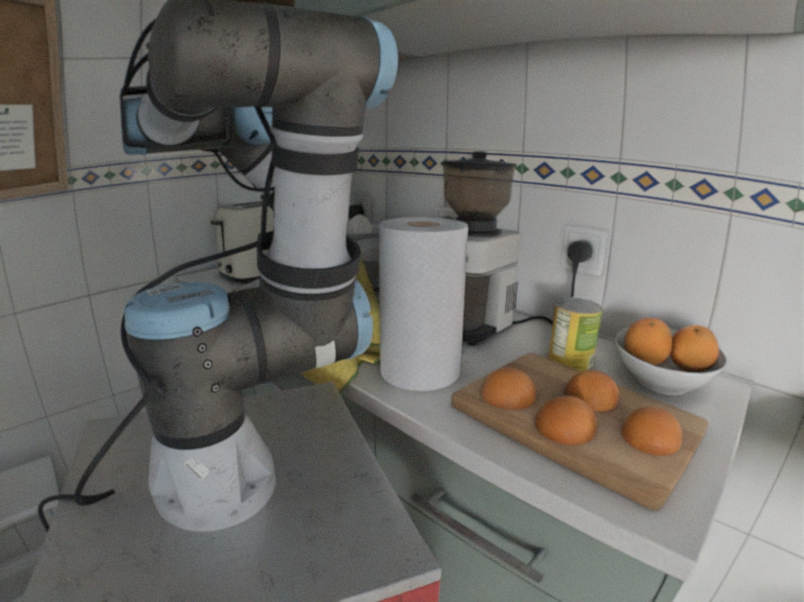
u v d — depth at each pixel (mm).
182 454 350
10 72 748
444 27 705
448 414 581
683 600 778
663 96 639
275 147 332
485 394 580
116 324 1091
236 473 372
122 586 289
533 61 785
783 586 627
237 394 381
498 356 745
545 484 450
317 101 301
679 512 393
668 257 702
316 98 300
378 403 616
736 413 554
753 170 569
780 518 619
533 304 920
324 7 678
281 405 568
